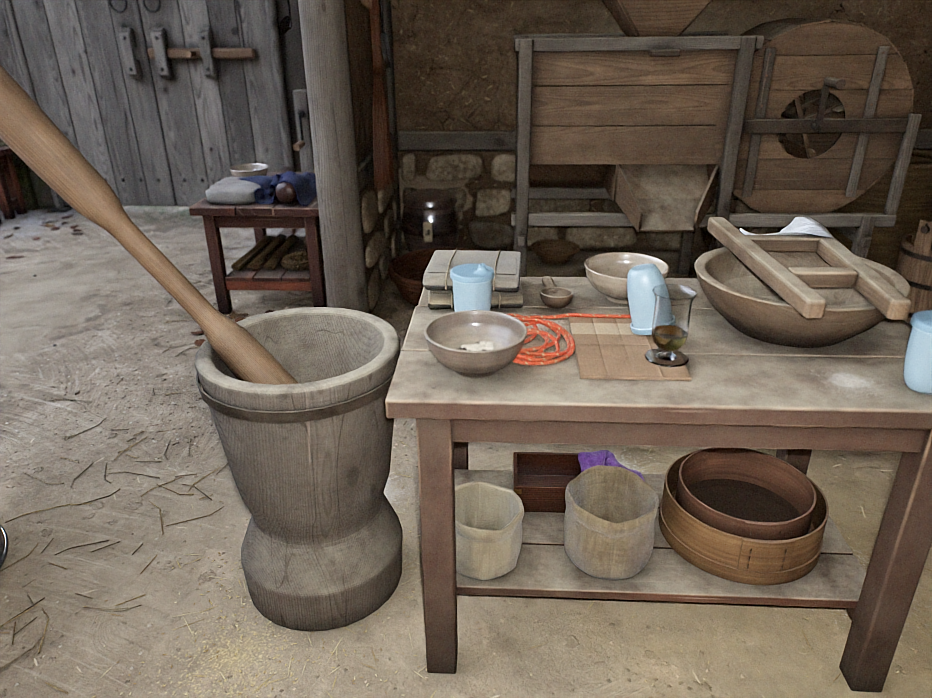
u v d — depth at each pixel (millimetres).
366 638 1414
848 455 1971
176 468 1947
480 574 1314
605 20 3193
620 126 2653
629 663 1355
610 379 1108
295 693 1303
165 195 4404
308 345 1488
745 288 1363
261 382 1332
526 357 1161
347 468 1293
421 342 1238
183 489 1861
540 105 2635
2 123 1151
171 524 1728
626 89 2596
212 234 2787
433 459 1130
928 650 1379
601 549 1293
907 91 2550
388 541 1471
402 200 3577
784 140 2972
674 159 2692
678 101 2604
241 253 3663
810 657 1365
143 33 4020
